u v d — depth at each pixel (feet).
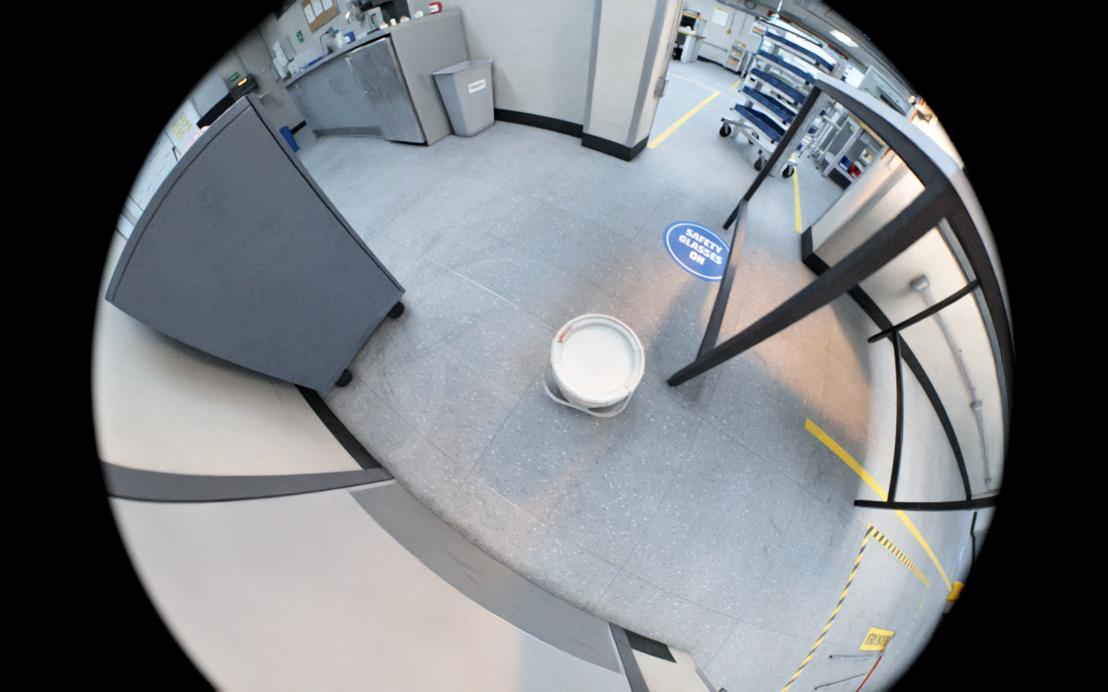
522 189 3.840
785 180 4.570
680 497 2.480
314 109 4.083
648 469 2.575
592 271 3.299
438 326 3.050
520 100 4.121
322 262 1.651
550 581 2.230
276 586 0.593
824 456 2.546
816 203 4.396
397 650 0.759
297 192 1.124
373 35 1.727
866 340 3.129
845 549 2.091
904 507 1.388
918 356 2.644
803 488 2.437
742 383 2.858
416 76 2.938
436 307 3.132
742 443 2.639
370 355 2.937
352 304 2.183
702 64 10.550
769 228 3.794
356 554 1.193
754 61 5.840
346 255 1.830
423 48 2.491
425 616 1.096
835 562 2.052
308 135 6.170
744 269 3.413
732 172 4.360
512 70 3.440
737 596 2.084
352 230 1.741
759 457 2.584
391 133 4.330
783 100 7.410
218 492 0.666
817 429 2.661
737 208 3.206
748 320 3.131
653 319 3.096
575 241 3.461
